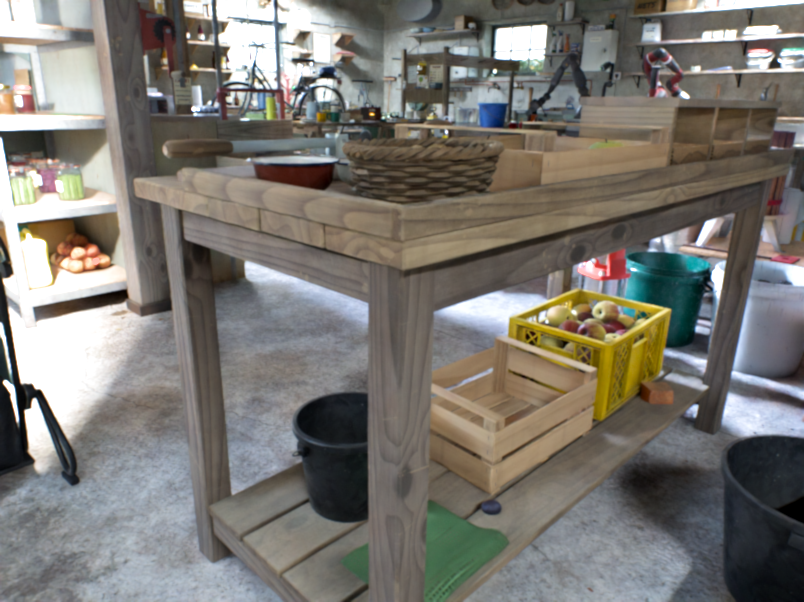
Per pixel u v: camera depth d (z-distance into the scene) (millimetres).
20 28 2302
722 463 1191
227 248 957
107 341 2441
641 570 1282
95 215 3118
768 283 2091
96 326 2599
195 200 914
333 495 1157
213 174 860
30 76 3382
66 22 2837
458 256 689
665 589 1233
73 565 1271
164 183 1015
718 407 1783
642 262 2661
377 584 839
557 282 2080
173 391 2033
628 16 7168
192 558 1296
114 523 1398
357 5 9466
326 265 781
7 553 1302
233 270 3214
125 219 2628
